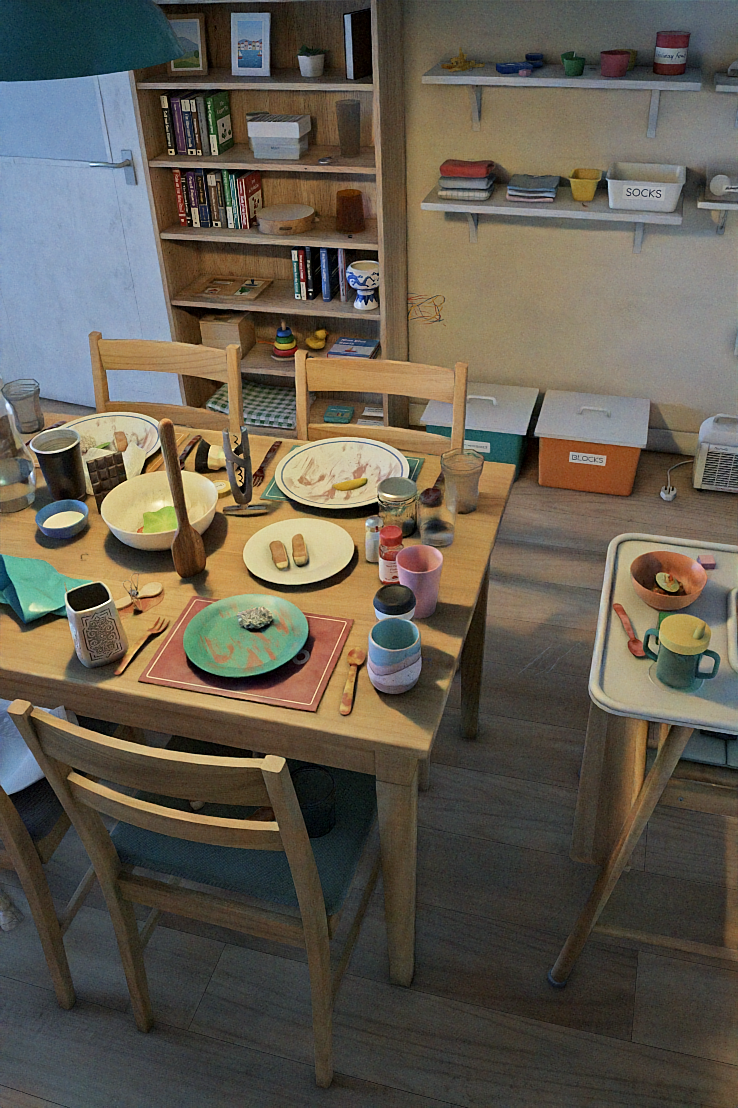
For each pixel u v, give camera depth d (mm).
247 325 3410
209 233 3105
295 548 1678
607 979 1812
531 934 1898
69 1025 1772
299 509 1827
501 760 2272
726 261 2966
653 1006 1764
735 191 2674
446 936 1902
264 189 3217
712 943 1863
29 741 1272
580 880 1995
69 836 2131
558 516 3100
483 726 2364
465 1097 1644
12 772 1672
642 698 1424
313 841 1553
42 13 1153
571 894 1969
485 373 3432
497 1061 1693
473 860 2046
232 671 1440
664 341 3176
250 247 3359
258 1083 1676
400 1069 1688
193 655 1465
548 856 2047
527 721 2372
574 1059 1690
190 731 1521
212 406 3490
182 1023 1771
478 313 3304
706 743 1559
